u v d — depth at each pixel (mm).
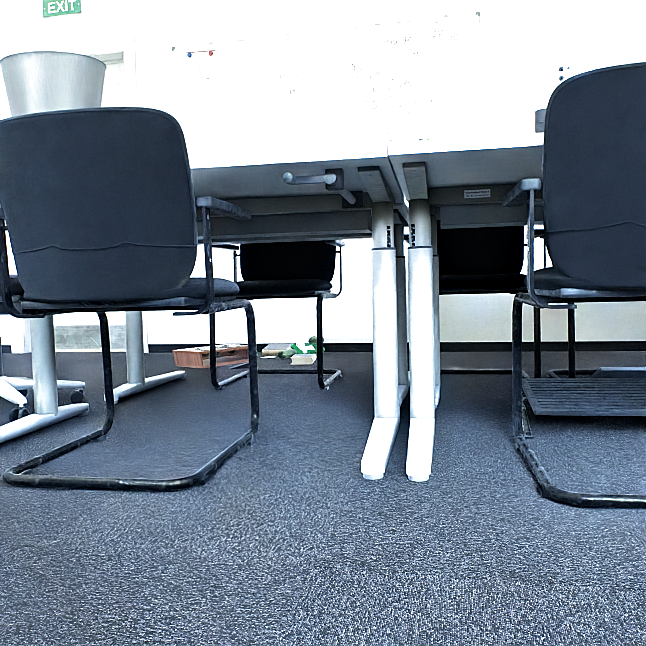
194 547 1090
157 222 1412
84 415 2279
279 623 837
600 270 1248
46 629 837
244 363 3516
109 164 1364
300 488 1393
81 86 1617
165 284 1429
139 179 1379
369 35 4023
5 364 3990
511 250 2828
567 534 1104
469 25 3892
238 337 4356
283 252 3078
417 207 1804
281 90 4165
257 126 4214
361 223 2029
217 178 1572
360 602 886
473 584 930
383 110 4034
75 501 1345
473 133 3926
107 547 1100
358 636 801
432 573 969
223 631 821
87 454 1732
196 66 4277
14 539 1146
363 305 4158
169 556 1057
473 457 1602
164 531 1166
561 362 3389
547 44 3823
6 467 1623
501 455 1614
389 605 876
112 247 1415
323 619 844
